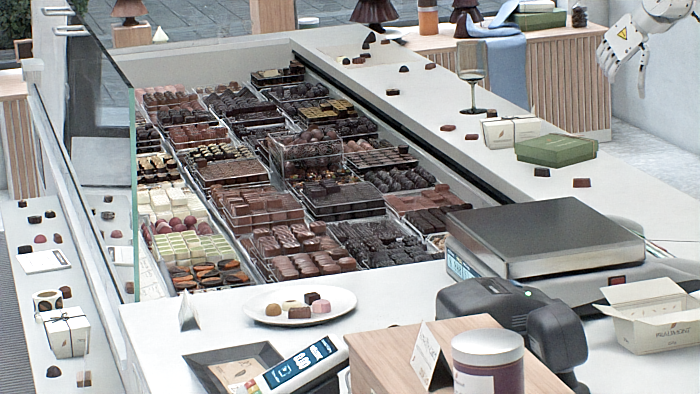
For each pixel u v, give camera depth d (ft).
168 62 17.354
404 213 11.983
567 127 24.010
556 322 7.124
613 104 25.780
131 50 17.244
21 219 13.235
